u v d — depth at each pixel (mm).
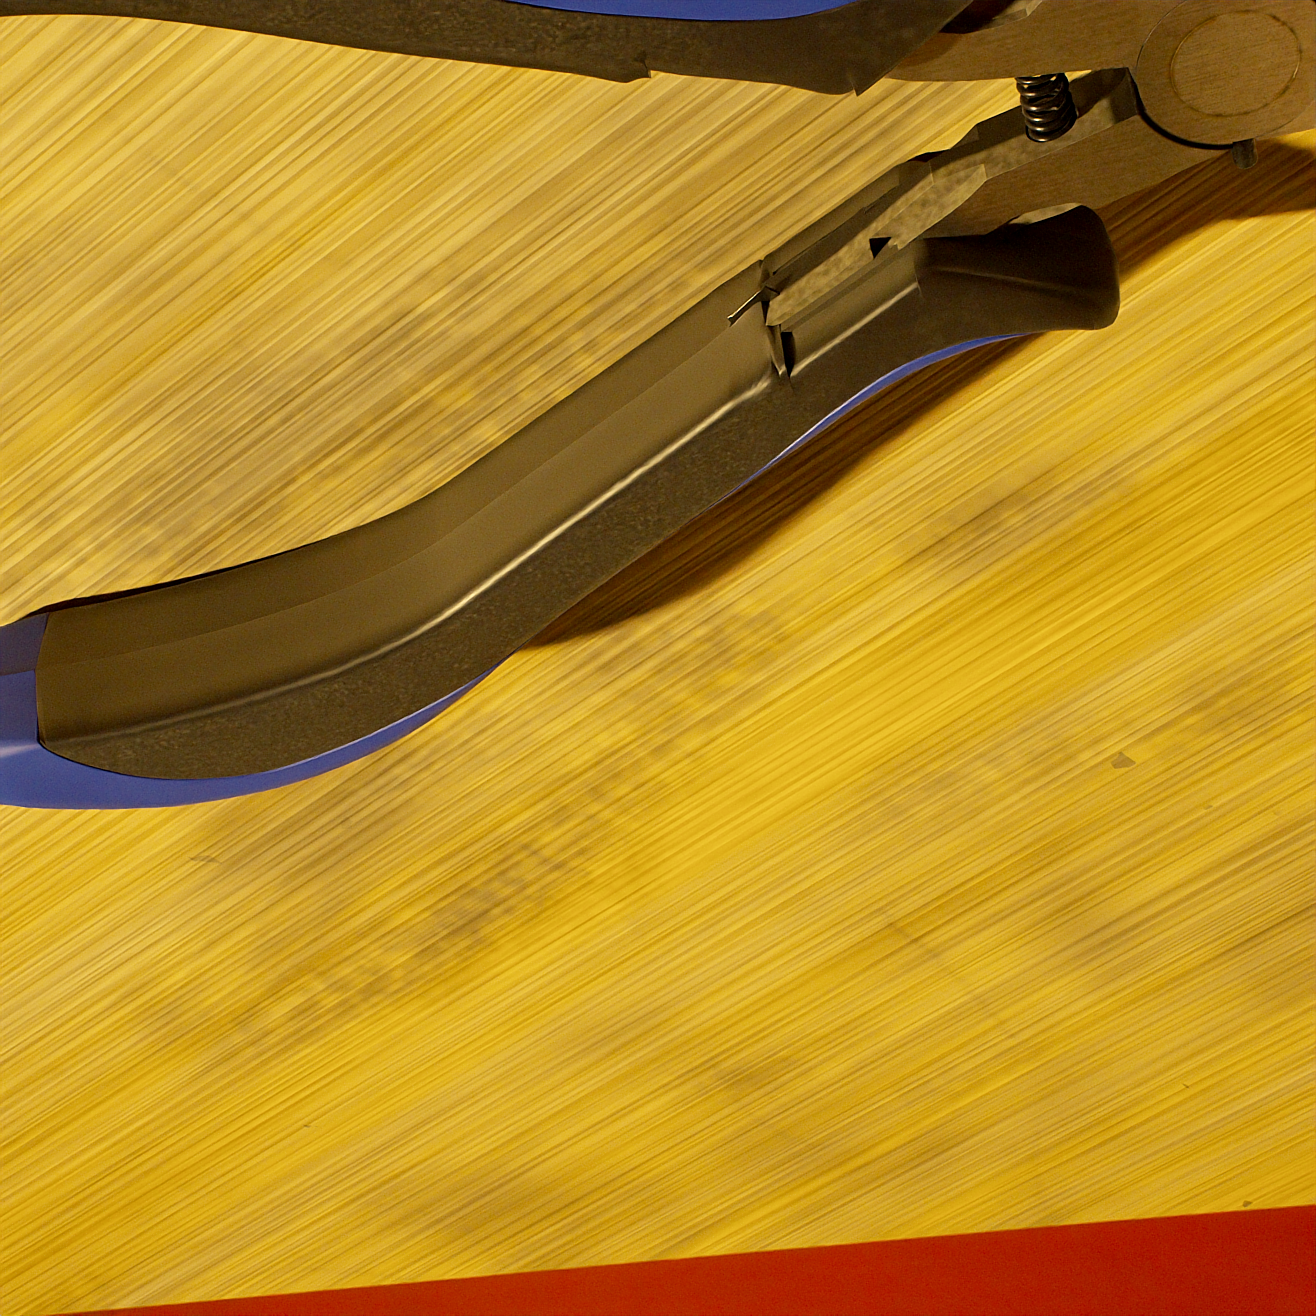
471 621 262
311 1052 325
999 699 293
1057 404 268
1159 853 309
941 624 286
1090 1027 327
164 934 312
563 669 288
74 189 249
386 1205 345
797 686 291
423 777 297
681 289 258
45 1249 348
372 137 246
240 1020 321
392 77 242
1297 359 266
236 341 260
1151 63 233
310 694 266
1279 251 257
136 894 307
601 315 259
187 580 278
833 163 250
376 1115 333
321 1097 331
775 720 294
